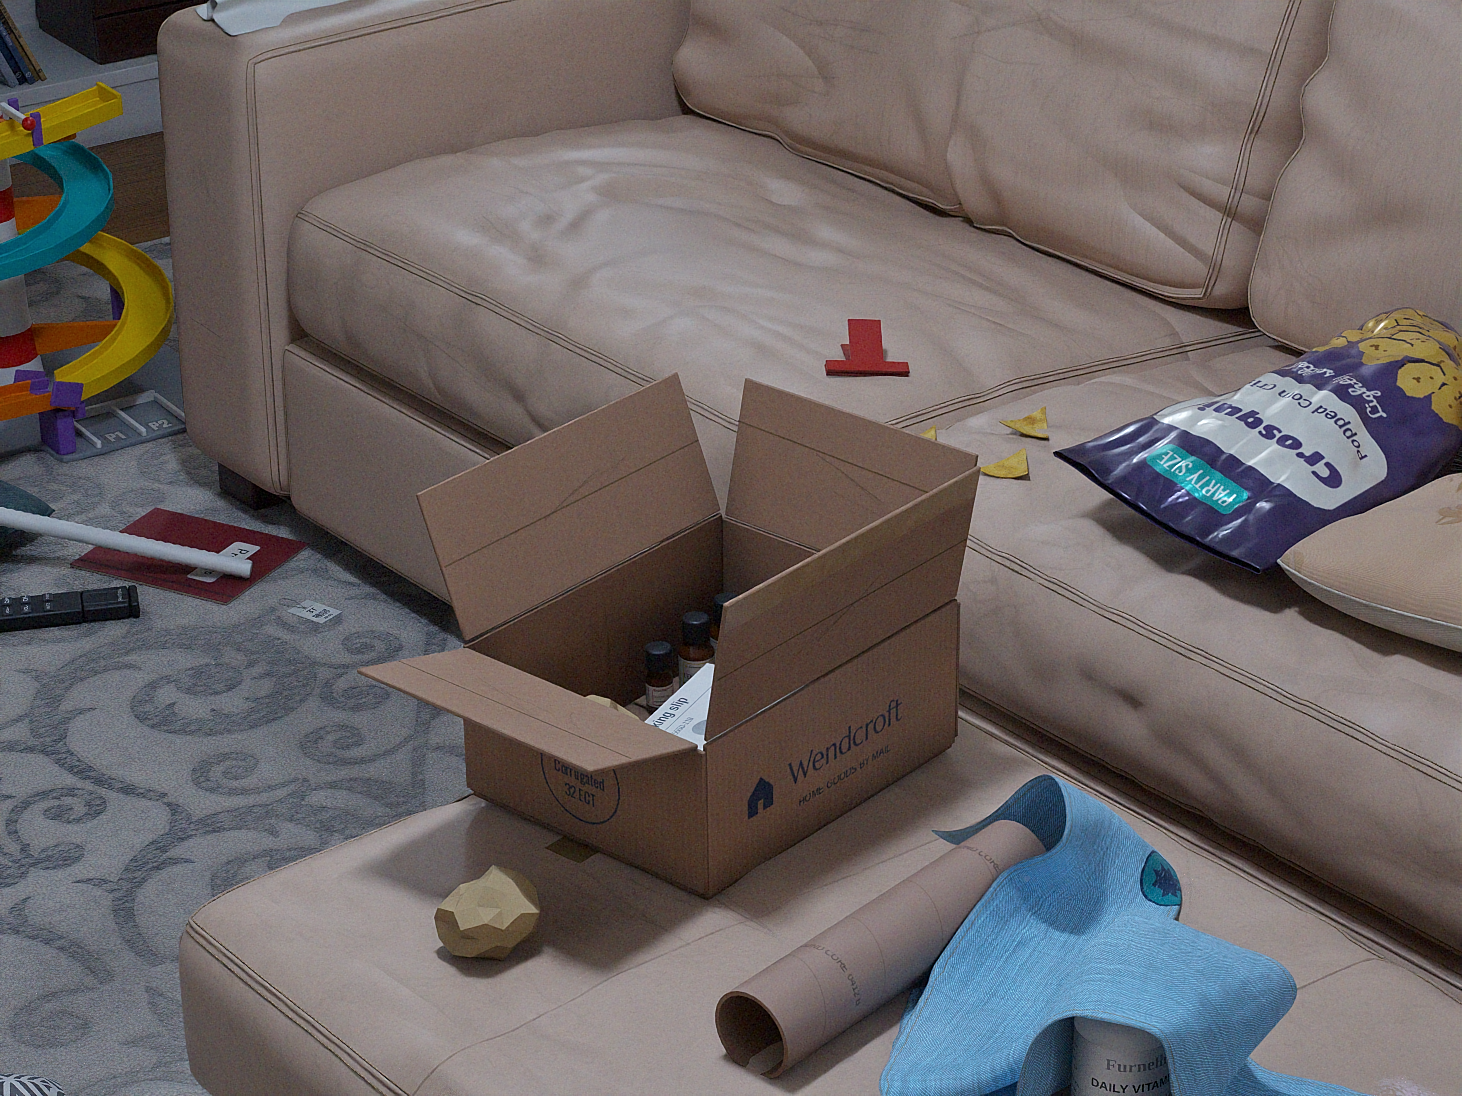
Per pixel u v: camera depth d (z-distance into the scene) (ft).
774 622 8.098
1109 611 9.667
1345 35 11.049
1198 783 9.467
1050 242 11.971
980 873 8.046
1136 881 8.256
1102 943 7.275
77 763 11.762
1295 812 9.190
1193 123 11.455
